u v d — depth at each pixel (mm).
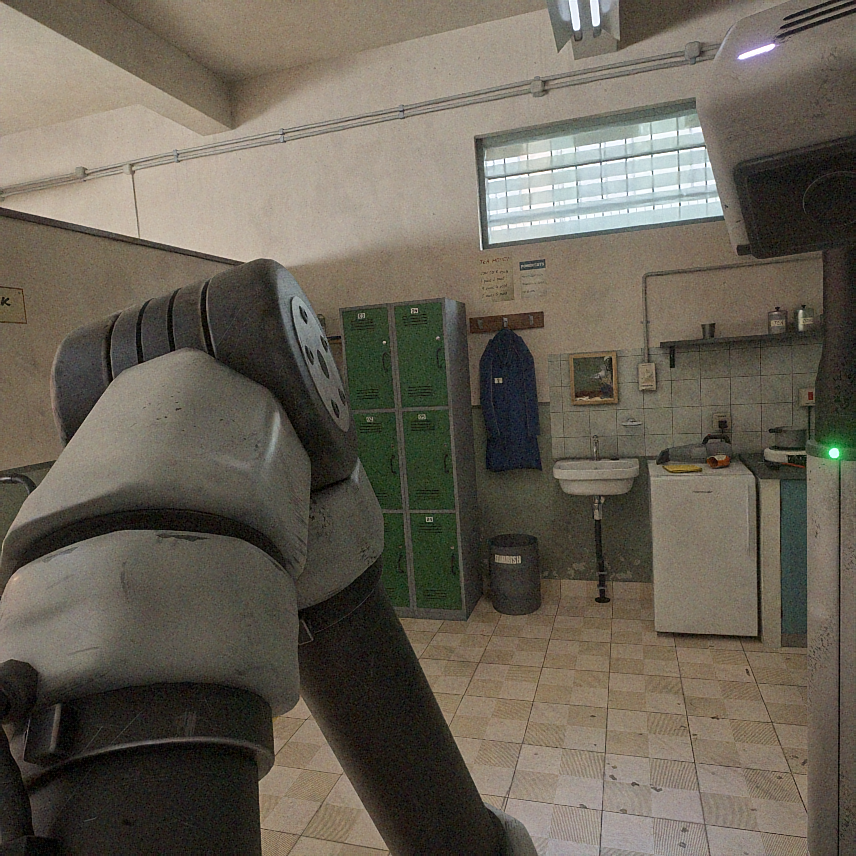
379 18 3446
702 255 3387
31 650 147
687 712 2523
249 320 249
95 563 155
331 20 3431
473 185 3695
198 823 137
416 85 3721
